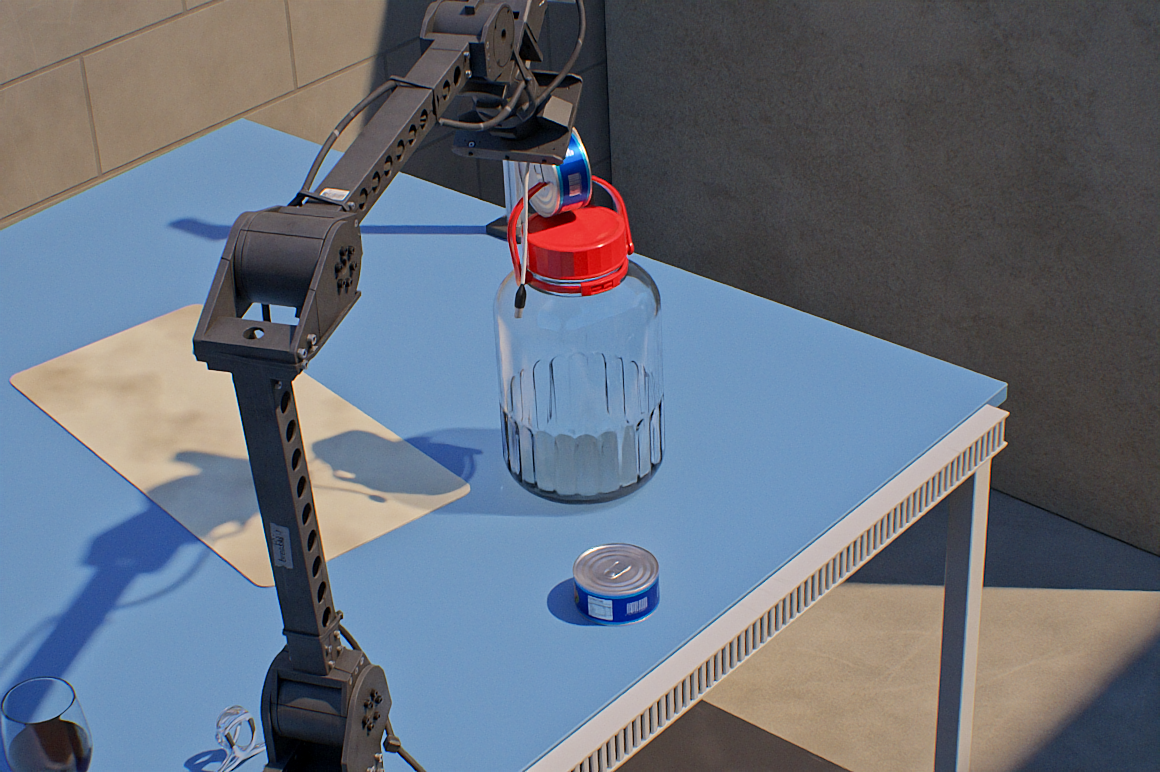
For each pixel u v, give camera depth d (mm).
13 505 2388
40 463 2459
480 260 2824
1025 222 3618
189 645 2158
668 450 2418
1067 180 3523
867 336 2609
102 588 2247
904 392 2497
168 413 2533
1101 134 3440
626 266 2245
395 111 1820
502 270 2797
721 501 2327
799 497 2326
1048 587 3664
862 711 3416
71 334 2712
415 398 2539
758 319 2657
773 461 2388
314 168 1728
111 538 2324
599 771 2027
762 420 2461
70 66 3225
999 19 3483
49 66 3197
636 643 2126
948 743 2757
